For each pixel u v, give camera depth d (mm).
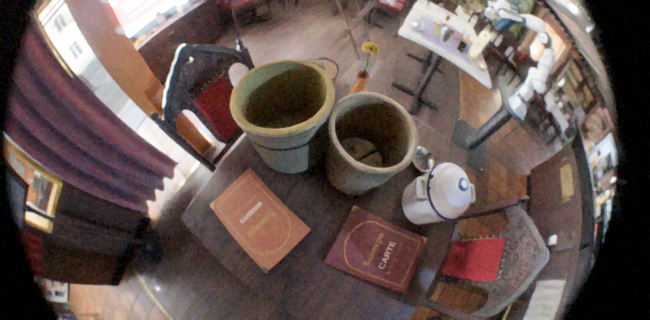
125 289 647
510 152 1307
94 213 504
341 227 432
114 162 649
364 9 1384
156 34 1329
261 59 1927
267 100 488
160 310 659
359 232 416
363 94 379
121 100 1821
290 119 576
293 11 2651
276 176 501
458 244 464
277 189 483
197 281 869
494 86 1887
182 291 805
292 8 2735
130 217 835
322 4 2836
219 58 528
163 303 705
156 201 1138
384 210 449
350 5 2848
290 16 2534
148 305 647
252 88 413
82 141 396
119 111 1698
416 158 518
